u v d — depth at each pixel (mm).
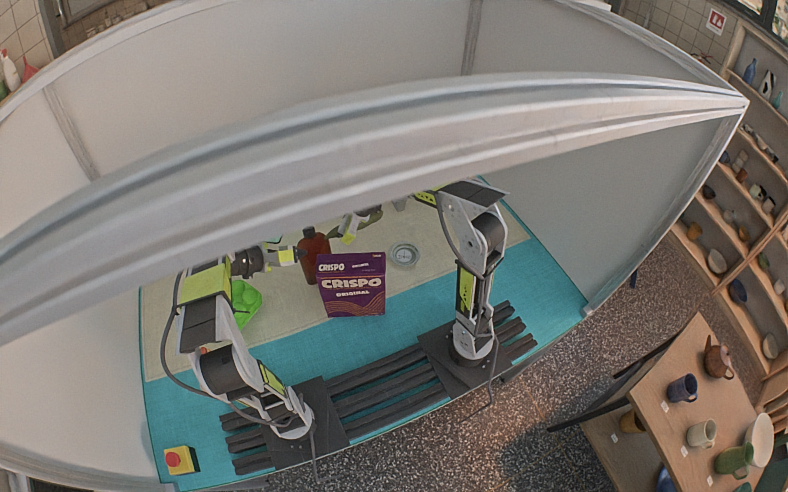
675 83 176
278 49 783
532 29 750
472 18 911
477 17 910
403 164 109
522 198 1096
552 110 112
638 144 603
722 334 1577
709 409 696
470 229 484
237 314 811
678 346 876
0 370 220
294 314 893
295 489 1177
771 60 816
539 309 914
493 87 116
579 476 1175
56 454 271
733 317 1598
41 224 67
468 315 621
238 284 859
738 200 1558
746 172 1350
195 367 333
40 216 69
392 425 713
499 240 504
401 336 863
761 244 1265
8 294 55
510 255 1039
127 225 70
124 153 755
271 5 675
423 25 900
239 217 93
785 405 831
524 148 122
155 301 888
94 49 234
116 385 585
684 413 713
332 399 750
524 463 1256
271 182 85
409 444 1341
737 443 567
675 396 725
